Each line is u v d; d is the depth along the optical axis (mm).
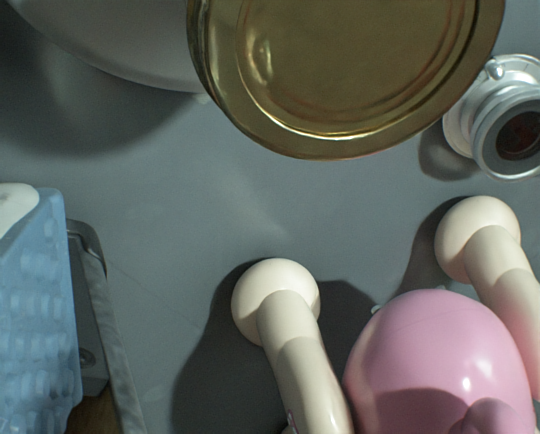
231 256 503
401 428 439
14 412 100
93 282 424
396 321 447
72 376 118
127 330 512
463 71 318
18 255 101
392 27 304
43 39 415
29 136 437
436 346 433
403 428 439
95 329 401
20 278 102
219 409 561
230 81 298
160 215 478
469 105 474
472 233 502
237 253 503
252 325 496
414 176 506
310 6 293
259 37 294
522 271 485
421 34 308
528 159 477
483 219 502
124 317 507
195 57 304
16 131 434
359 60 307
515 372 447
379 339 446
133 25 377
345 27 300
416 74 315
